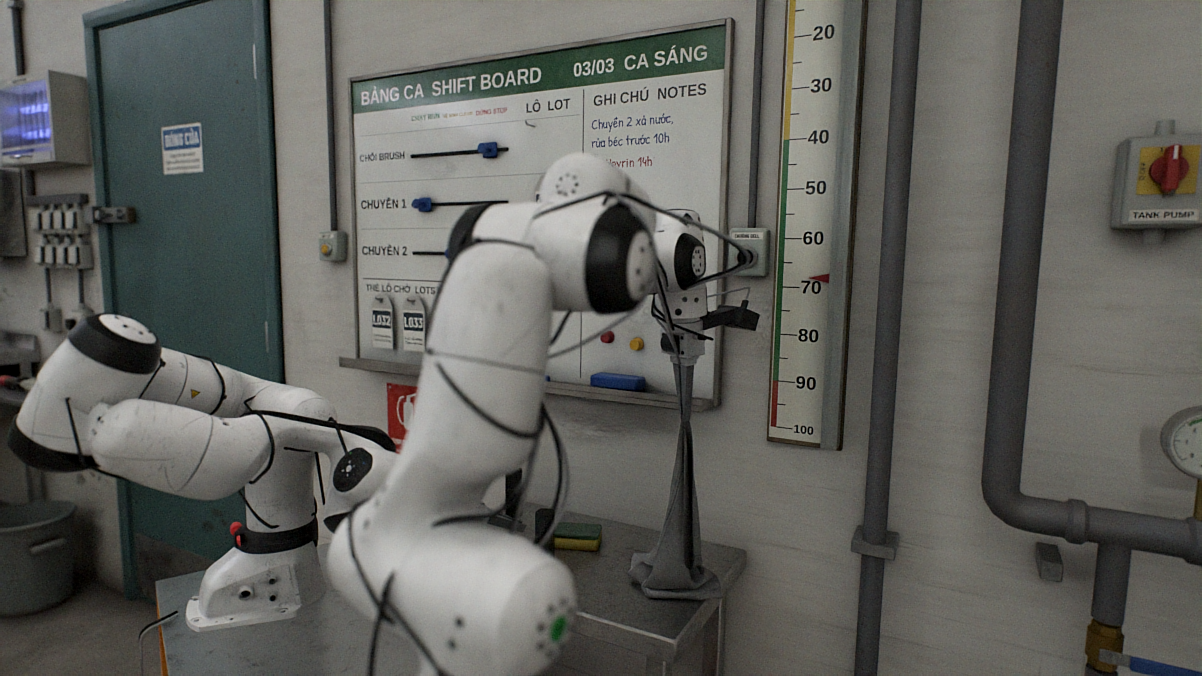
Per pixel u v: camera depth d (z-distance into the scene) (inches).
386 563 22.31
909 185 43.83
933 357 46.47
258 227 78.71
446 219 64.83
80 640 89.38
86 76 93.12
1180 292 39.89
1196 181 36.83
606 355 57.97
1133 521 37.92
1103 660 38.54
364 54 68.51
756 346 52.27
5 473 117.29
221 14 78.16
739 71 50.85
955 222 45.06
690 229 42.63
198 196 83.54
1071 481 43.37
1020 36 38.43
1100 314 41.81
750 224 50.80
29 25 98.98
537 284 23.38
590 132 56.63
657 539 55.46
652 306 46.16
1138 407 41.36
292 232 76.24
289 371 78.82
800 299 49.70
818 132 47.99
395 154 67.09
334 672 39.60
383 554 22.51
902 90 42.99
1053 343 43.11
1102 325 41.82
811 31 47.56
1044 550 43.20
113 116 90.66
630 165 55.20
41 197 99.83
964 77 44.01
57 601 97.78
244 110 77.88
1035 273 39.05
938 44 44.52
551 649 20.50
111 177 92.32
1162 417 40.85
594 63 55.84
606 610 44.22
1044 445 43.88
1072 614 44.05
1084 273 41.99
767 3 49.41
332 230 71.92
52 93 90.15
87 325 33.36
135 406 33.30
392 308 69.31
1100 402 42.24
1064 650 44.47
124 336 33.90
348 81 68.85
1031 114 38.05
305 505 47.09
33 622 93.52
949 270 45.50
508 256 23.09
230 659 40.72
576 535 52.99
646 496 58.10
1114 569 38.51
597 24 55.99
